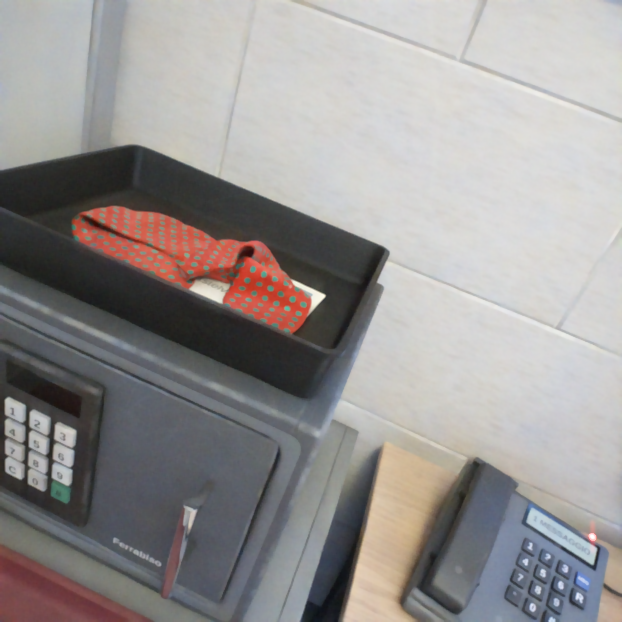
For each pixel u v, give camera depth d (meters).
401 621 0.521
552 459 0.720
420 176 0.610
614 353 0.636
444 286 0.661
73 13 0.565
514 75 0.541
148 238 0.496
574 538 0.597
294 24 0.581
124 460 0.427
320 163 0.638
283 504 0.392
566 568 0.566
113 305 0.388
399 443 0.785
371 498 0.653
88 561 0.502
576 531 0.606
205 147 0.673
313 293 0.519
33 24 0.522
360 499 0.856
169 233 0.526
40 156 0.609
